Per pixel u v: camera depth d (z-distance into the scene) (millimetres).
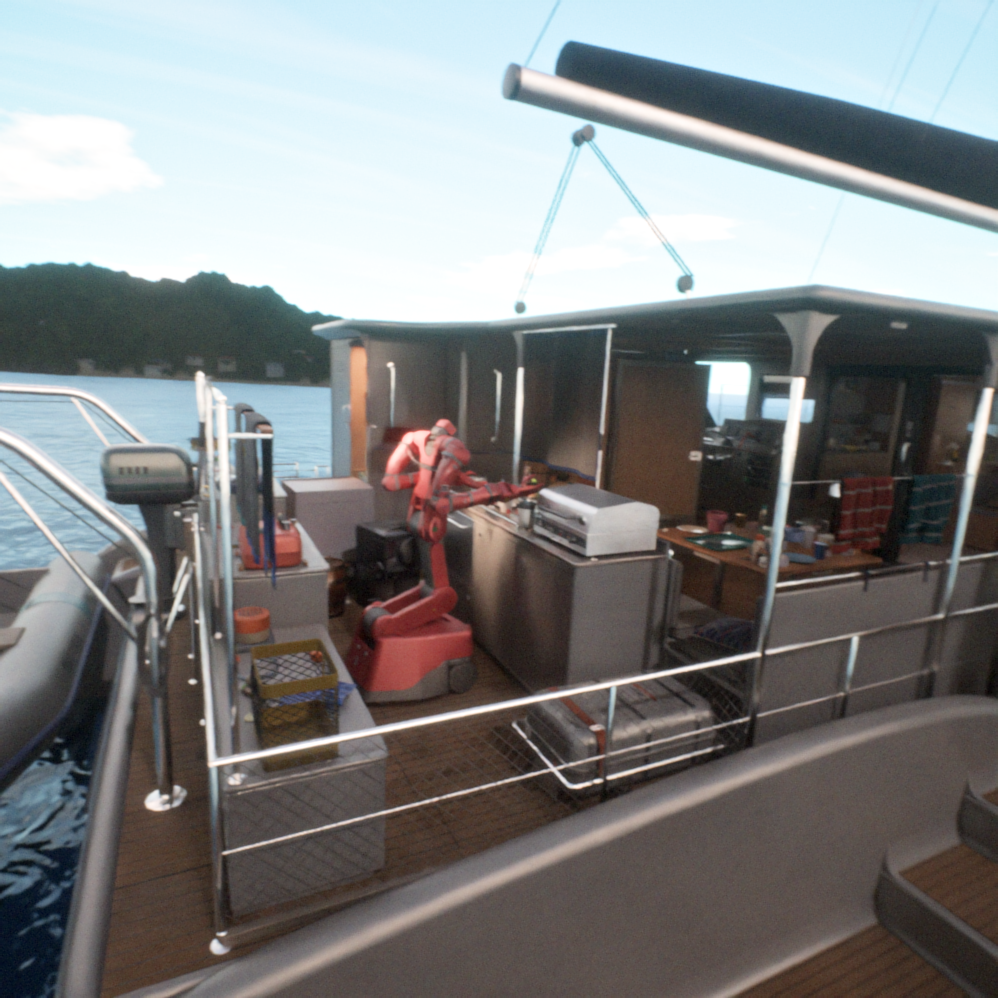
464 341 5432
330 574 4405
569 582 3017
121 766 2778
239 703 2413
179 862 2256
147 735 3003
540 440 4388
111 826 2421
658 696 2880
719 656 3059
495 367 5599
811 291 2356
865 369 6824
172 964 1873
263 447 2142
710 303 2784
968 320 2734
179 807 2533
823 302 2357
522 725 3244
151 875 2193
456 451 3179
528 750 3031
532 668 3391
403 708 3352
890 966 2819
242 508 2475
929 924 2874
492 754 2986
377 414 5632
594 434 3718
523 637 3469
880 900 3083
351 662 3475
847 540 2858
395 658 3304
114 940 1941
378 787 2159
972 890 2945
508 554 3590
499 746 3053
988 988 2661
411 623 3434
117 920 2010
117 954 1895
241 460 2418
